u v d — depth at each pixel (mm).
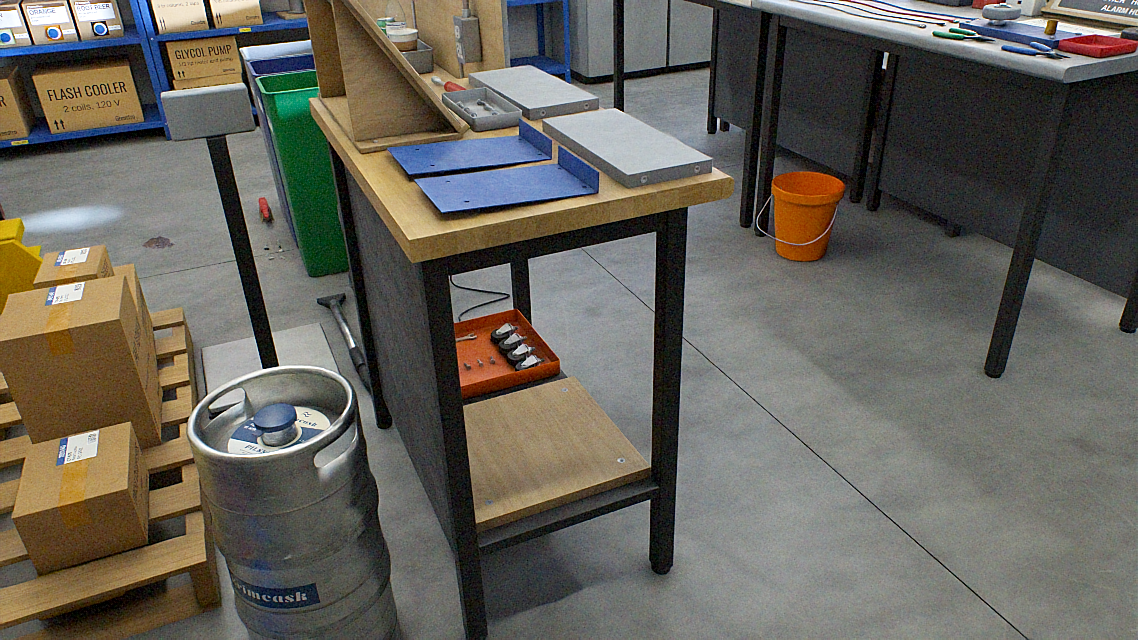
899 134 3340
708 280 3053
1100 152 2608
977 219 3087
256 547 1367
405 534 1965
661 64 5687
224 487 1316
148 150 4611
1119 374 2453
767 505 2014
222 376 2523
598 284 3052
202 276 3208
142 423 2029
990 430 2242
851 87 3525
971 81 2979
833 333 2702
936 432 2241
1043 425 2254
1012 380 2442
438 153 1514
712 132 4566
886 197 3699
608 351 2646
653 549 1816
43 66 4601
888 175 3444
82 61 4689
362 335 2181
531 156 1512
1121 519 1942
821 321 2771
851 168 3634
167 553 1749
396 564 1884
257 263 3296
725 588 1795
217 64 4729
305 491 1333
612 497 1685
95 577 1698
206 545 1791
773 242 3324
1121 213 2591
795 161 4146
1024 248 2255
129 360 1949
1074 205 2726
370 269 1949
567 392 1970
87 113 4576
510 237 1281
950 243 3266
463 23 2170
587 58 5469
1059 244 2806
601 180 1405
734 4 3184
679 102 5148
